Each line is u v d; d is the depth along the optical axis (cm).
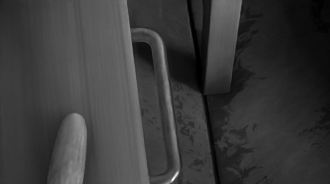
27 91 49.0
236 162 127.9
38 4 51.2
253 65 134.1
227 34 115.1
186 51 135.1
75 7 51.1
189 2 139.0
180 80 133.1
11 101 48.7
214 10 108.9
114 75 49.3
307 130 129.7
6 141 47.8
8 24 50.7
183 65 134.1
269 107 131.3
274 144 128.9
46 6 51.2
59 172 45.0
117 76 49.3
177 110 131.1
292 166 127.5
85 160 47.3
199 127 130.0
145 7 138.2
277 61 134.4
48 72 49.4
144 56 134.8
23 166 47.2
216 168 127.8
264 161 127.9
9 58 49.8
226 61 122.3
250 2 138.5
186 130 129.9
